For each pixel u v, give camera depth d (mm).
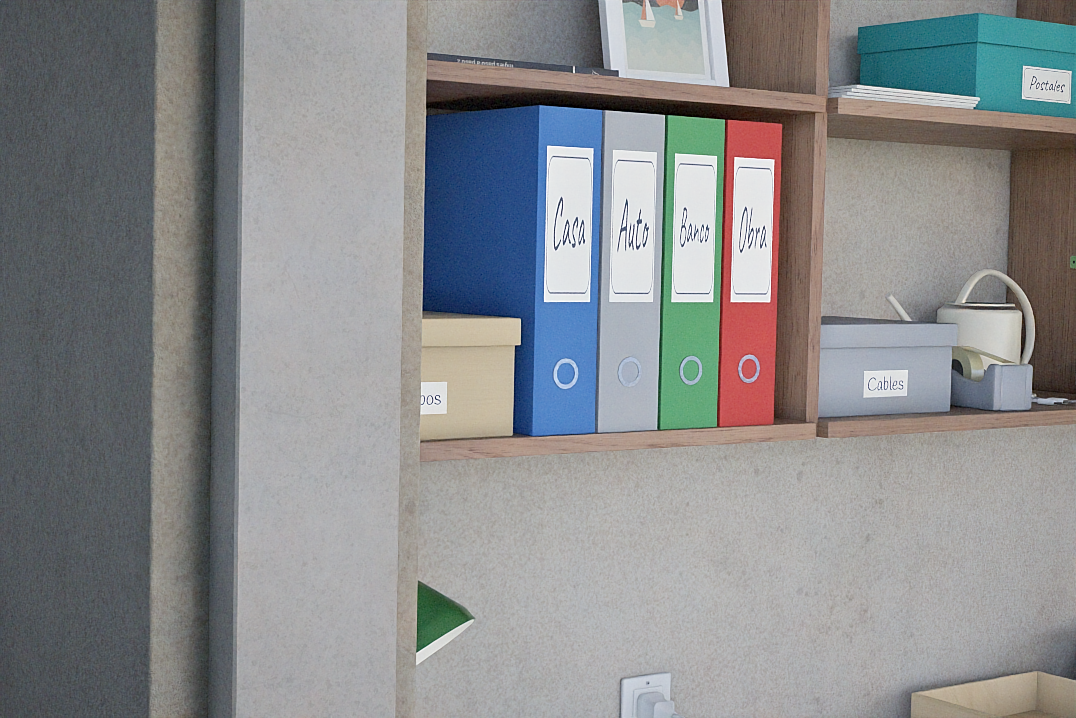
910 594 2495
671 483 2240
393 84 1191
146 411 1158
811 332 1975
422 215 1257
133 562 1180
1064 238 2481
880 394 2075
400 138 1197
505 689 2116
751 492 2317
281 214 1151
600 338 1798
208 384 1173
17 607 1366
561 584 2153
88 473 1242
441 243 1889
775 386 2018
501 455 1732
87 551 1246
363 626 1204
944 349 2131
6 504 1383
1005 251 2564
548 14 2093
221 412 1160
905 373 2096
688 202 1851
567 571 2157
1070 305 2475
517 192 1773
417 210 1254
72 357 1263
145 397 1159
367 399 1195
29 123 1327
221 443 1161
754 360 1915
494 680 2106
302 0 1150
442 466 2048
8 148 1366
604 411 1807
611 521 2190
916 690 2514
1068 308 2478
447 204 1878
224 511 1159
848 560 2423
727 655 2310
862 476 2429
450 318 1707
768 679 2353
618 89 1785
